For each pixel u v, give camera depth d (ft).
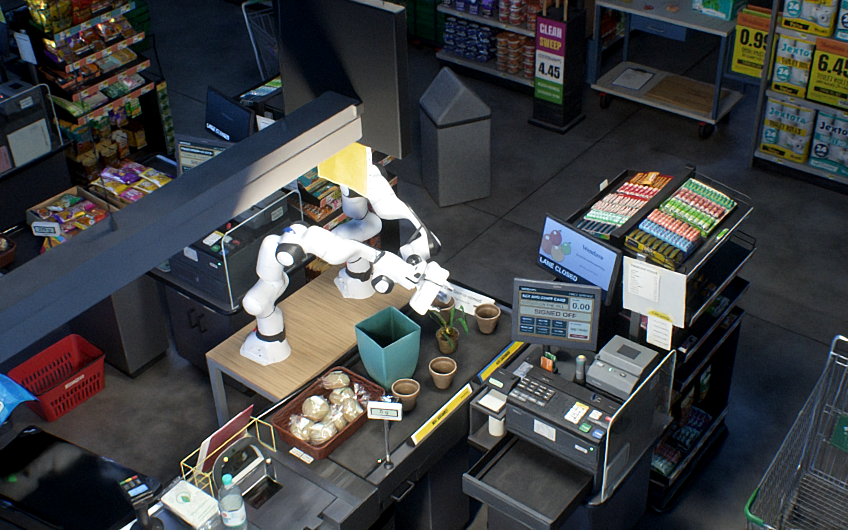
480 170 23.563
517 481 14.219
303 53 10.639
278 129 10.039
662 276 13.972
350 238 16.118
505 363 15.215
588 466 13.919
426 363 15.375
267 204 17.549
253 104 18.162
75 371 19.745
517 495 14.024
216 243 17.399
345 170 11.447
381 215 15.186
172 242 9.088
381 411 13.177
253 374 15.456
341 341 15.979
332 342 15.968
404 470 13.900
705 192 15.639
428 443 14.175
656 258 14.427
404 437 14.203
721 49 24.236
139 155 24.945
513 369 15.206
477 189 23.807
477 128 22.957
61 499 15.773
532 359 15.323
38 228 16.728
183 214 9.081
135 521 13.195
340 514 13.185
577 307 14.445
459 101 22.451
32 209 18.372
